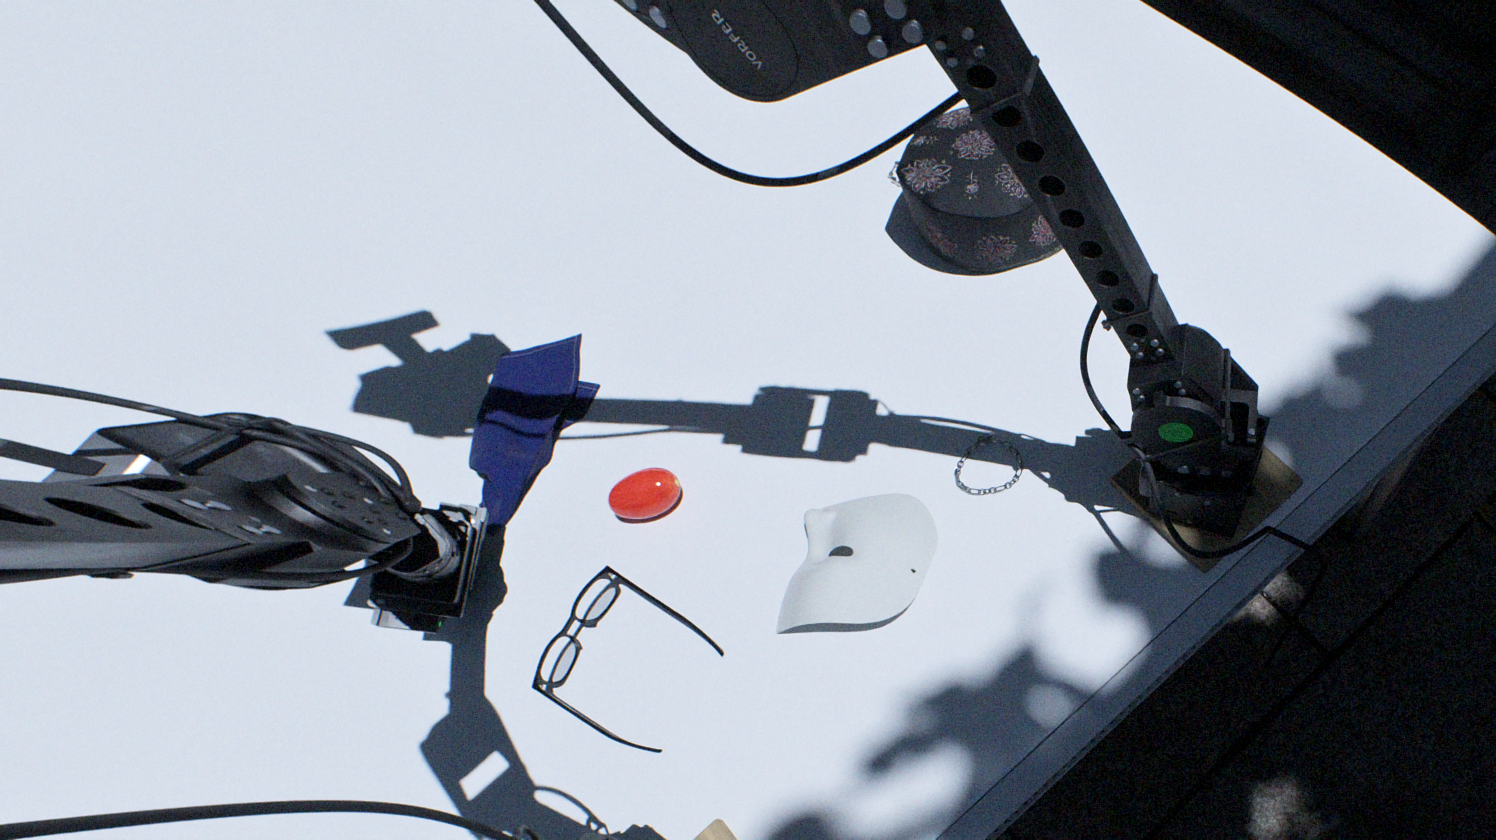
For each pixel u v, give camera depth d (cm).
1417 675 149.4
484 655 79.0
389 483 62.7
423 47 101.3
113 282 91.1
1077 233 49.0
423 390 88.6
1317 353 85.0
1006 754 74.5
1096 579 78.9
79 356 88.7
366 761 76.3
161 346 89.4
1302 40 154.3
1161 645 77.1
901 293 88.9
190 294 91.2
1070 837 143.5
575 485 84.0
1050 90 41.9
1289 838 142.2
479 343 90.2
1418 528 157.4
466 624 80.1
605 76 39.9
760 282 90.3
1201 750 147.0
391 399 88.3
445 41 101.7
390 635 80.0
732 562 80.7
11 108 95.4
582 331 89.9
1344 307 86.5
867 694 76.5
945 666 77.0
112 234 92.5
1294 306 86.7
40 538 44.7
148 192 94.1
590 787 74.9
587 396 87.0
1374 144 161.5
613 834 73.6
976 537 80.5
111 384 87.9
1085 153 46.0
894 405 85.0
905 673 76.9
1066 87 97.3
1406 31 154.5
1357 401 83.3
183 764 76.8
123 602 81.4
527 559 81.8
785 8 33.0
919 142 82.7
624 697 77.2
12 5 98.3
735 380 86.6
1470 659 149.9
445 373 89.2
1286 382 84.1
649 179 96.4
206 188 94.7
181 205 94.0
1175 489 72.8
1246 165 92.5
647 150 97.9
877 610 74.6
